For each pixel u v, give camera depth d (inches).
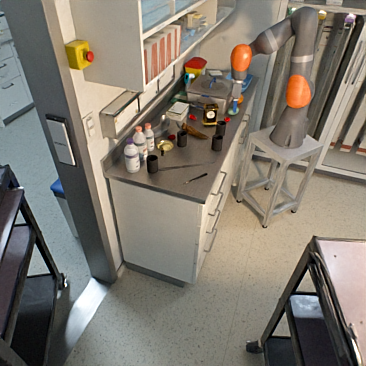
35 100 46.99
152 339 70.08
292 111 78.82
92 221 63.86
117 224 73.78
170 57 52.24
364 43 84.39
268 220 94.58
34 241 59.74
